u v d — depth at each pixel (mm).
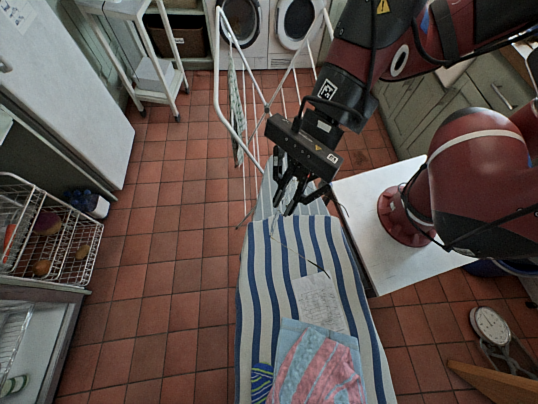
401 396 1233
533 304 1434
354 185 782
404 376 1271
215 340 1302
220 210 1651
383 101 2010
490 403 1246
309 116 320
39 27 1099
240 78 2285
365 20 252
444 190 402
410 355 1314
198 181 1750
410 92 1687
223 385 1218
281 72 2350
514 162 353
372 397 509
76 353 1261
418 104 1625
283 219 682
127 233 1552
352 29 261
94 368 1235
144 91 1833
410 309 1417
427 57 284
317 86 308
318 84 307
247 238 650
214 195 1703
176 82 1900
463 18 301
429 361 1307
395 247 692
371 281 654
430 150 470
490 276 1469
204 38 2103
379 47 258
